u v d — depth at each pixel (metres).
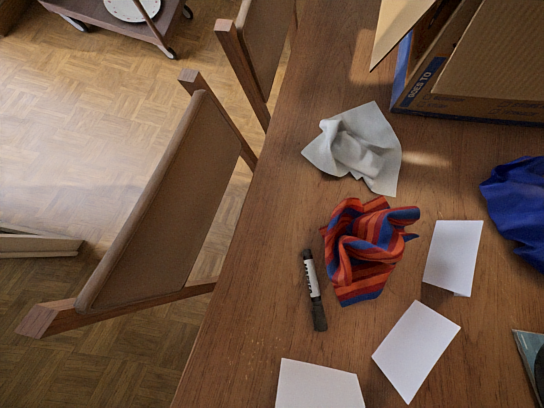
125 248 0.322
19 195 1.242
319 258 0.431
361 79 0.558
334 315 0.403
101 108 1.399
